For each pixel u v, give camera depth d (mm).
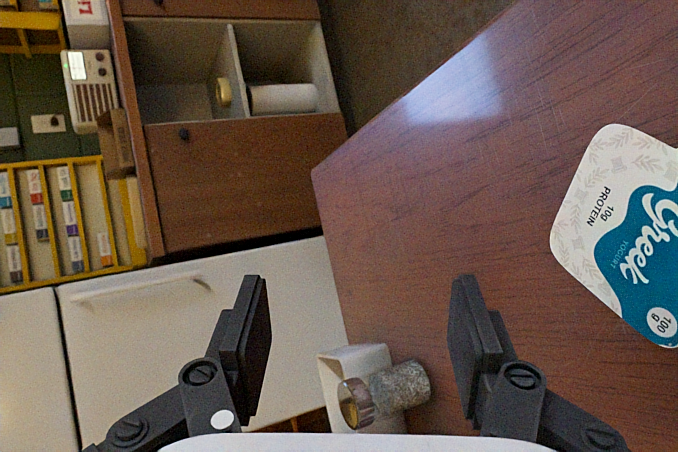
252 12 1792
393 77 1683
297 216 1717
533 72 260
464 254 333
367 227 452
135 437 123
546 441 124
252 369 151
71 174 1840
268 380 1475
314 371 1537
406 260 401
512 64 272
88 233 1873
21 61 1952
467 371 148
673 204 156
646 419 232
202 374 136
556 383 278
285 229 1691
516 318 299
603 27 222
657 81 204
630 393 237
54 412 1248
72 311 1304
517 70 269
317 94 2002
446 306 361
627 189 170
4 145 1832
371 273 459
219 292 1465
